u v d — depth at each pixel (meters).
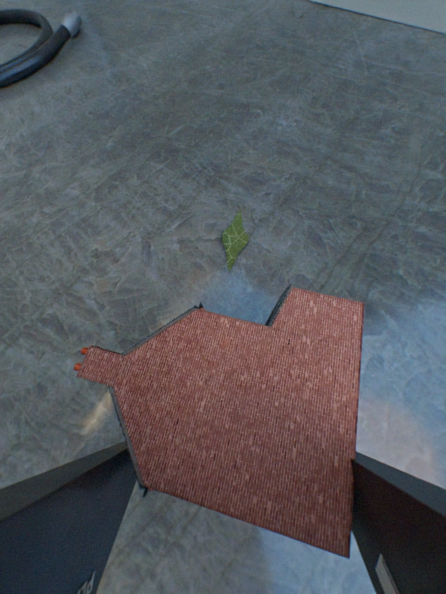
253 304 0.163
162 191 0.205
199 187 0.203
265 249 0.177
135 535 0.124
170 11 0.311
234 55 0.265
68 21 0.293
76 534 0.060
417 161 0.194
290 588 0.113
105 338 0.163
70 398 0.151
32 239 0.198
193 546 0.121
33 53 0.277
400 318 0.152
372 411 0.135
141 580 0.118
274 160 0.207
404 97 0.220
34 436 0.145
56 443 0.143
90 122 0.245
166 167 0.214
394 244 0.170
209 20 0.295
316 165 0.201
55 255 0.190
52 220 0.203
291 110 0.227
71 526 0.058
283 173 0.201
